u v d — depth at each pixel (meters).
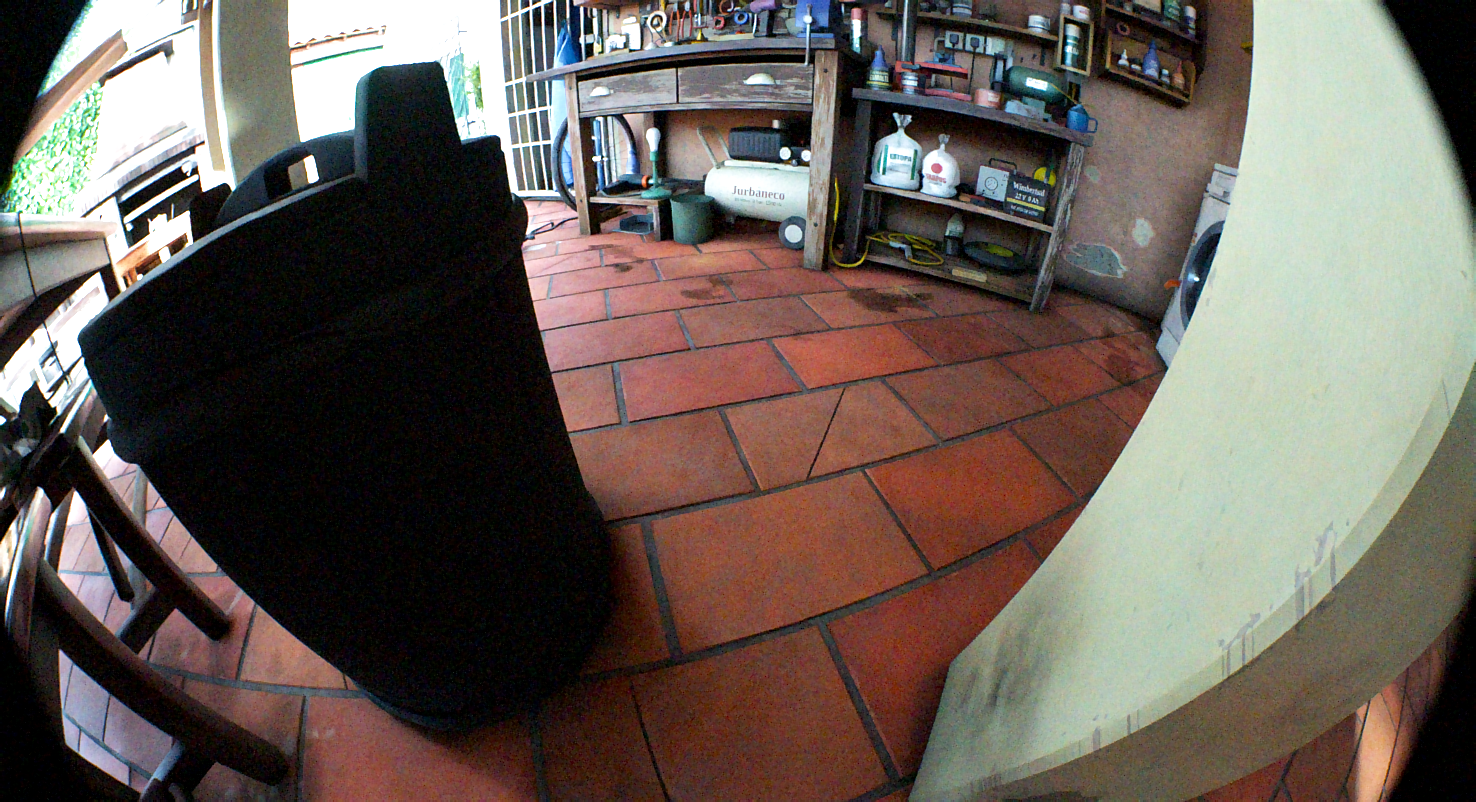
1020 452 0.754
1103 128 1.113
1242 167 0.108
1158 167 1.059
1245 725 0.077
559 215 2.231
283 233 0.128
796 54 1.079
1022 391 0.916
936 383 0.934
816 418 0.836
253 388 0.128
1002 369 0.989
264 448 0.150
